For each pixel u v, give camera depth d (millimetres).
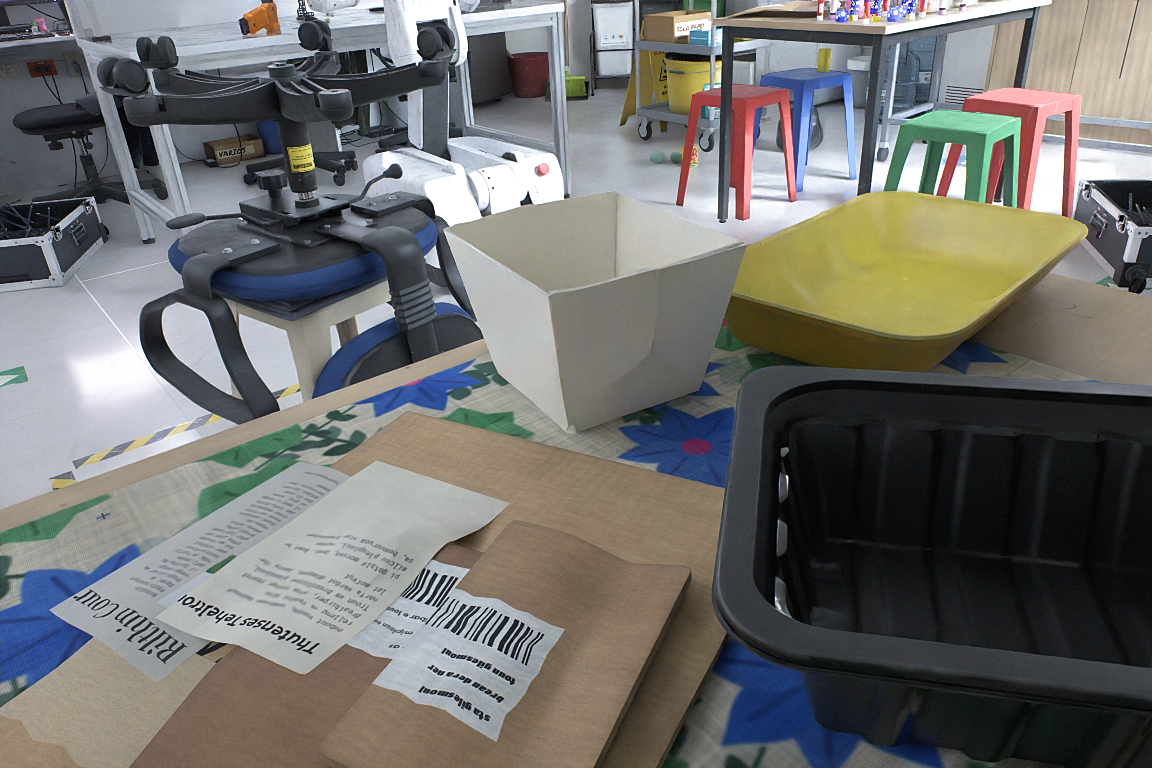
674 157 4151
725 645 302
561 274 508
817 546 344
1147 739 231
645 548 344
